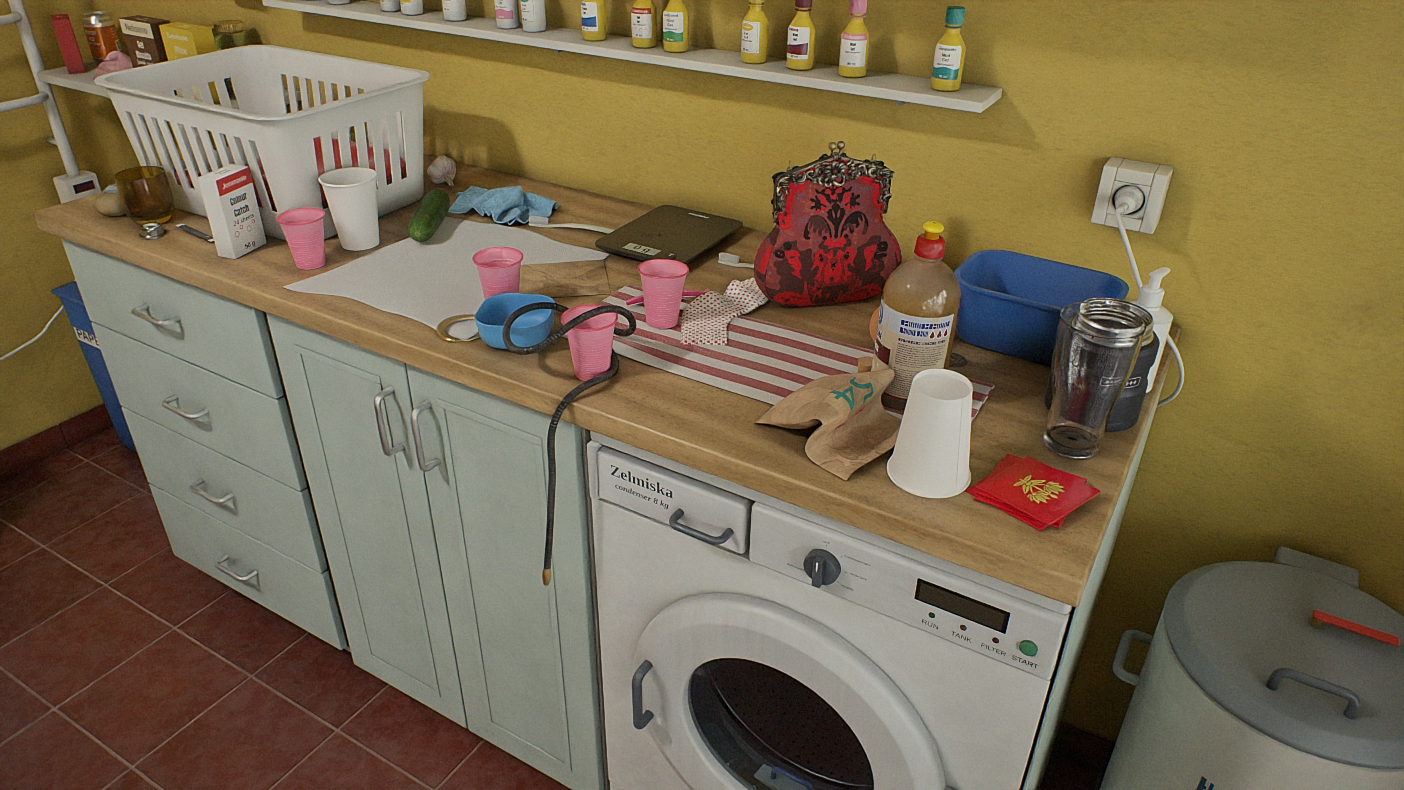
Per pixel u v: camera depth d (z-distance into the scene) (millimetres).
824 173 1306
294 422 1577
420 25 1721
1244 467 1394
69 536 2317
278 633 2051
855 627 1115
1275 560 1359
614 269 1502
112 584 2175
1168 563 1525
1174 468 1450
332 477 1592
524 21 1633
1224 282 1298
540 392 1186
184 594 2150
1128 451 1084
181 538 2046
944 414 964
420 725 1848
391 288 1434
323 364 1454
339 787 1730
